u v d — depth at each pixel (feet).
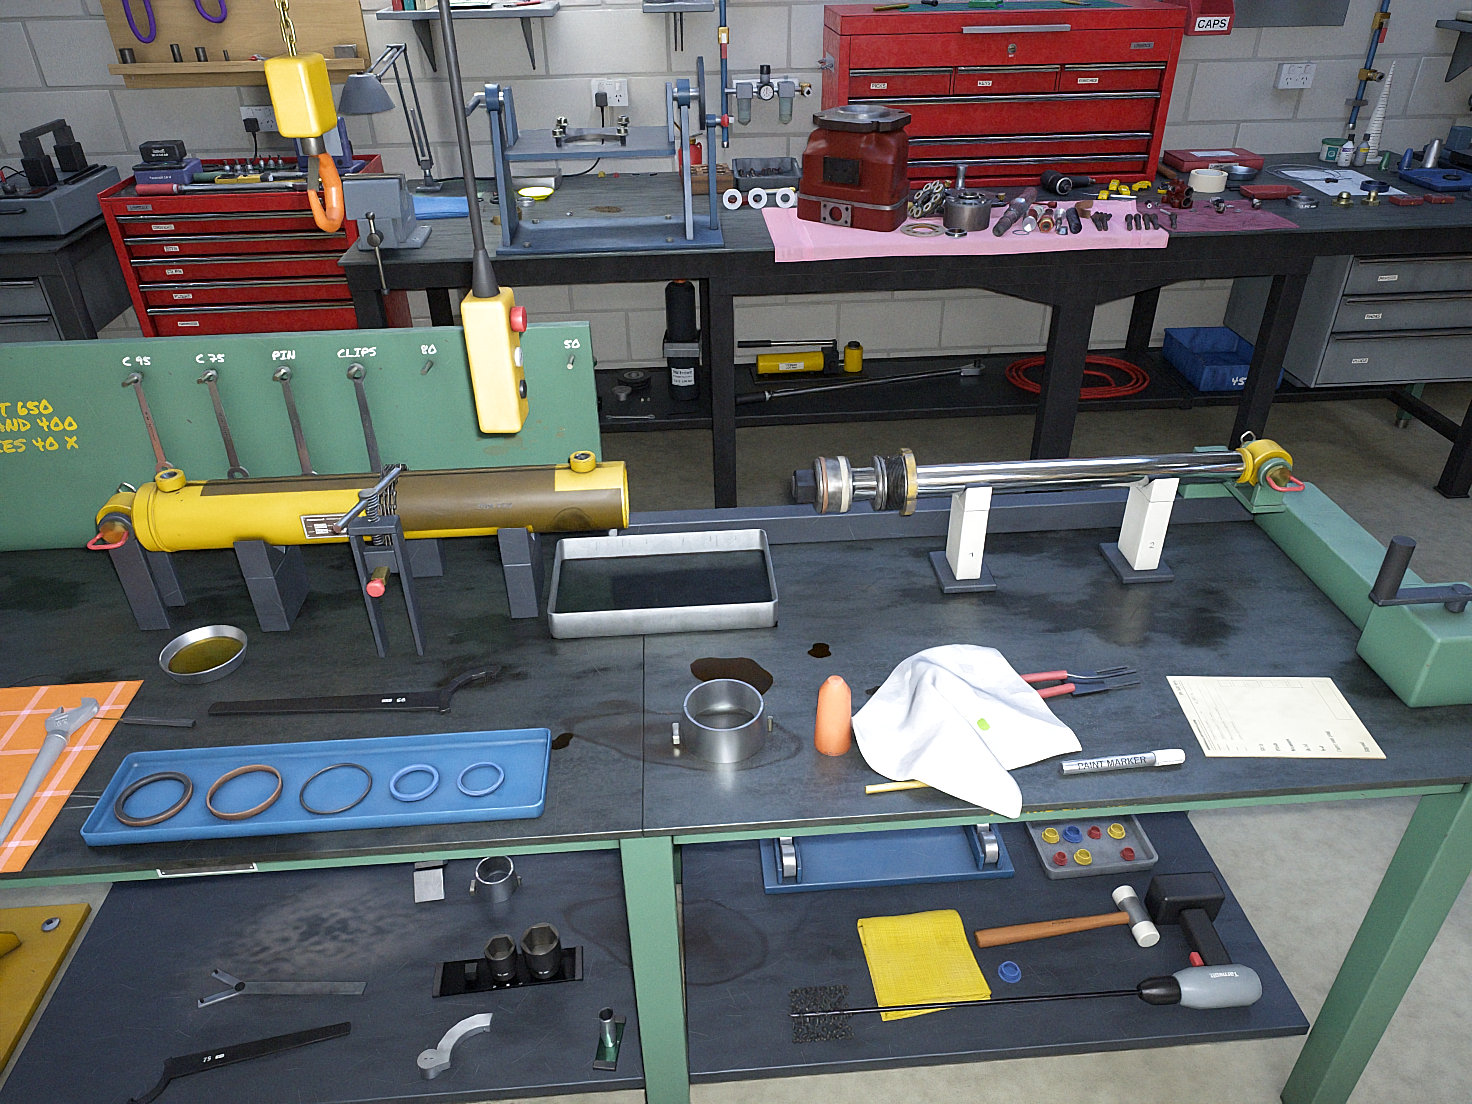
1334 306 9.917
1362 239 9.471
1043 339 13.222
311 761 4.059
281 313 10.794
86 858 3.671
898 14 9.890
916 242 9.131
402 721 4.265
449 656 4.629
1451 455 11.025
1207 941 5.512
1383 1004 4.877
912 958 5.607
